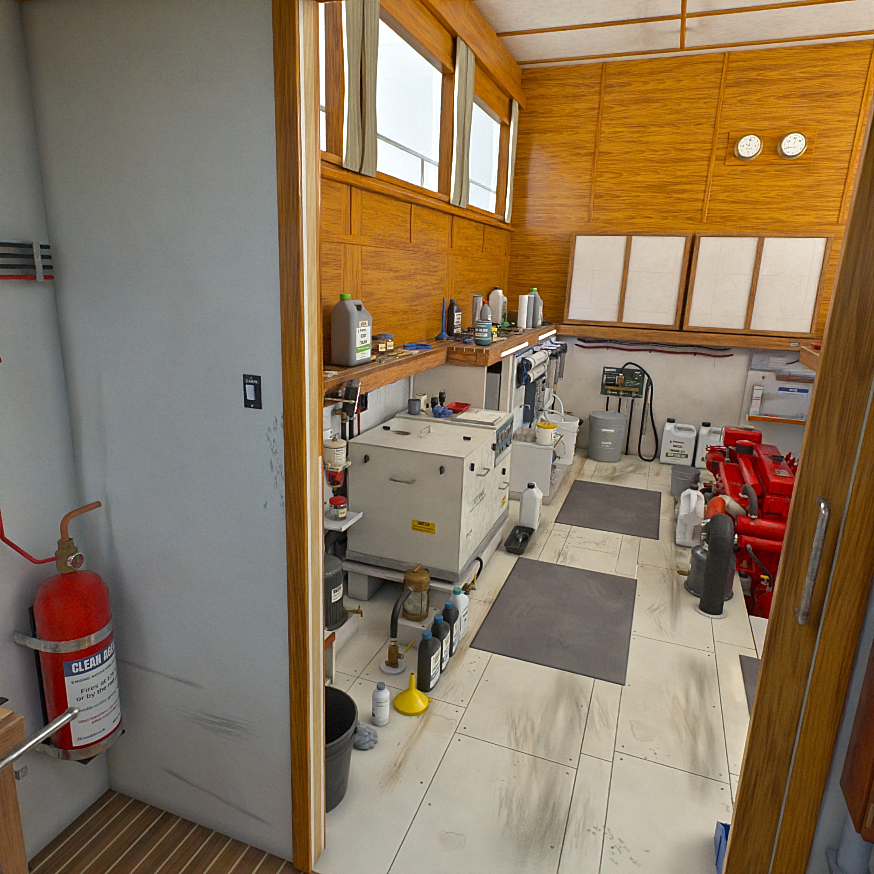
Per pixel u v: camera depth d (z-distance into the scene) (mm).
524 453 4119
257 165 1206
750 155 4550
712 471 4248
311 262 1244
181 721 1645
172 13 1198
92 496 1575
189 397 1394
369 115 2691
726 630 2747
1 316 1358
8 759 663
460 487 2604
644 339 5022
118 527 1567
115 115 1296
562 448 4962
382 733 2064
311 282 1253
